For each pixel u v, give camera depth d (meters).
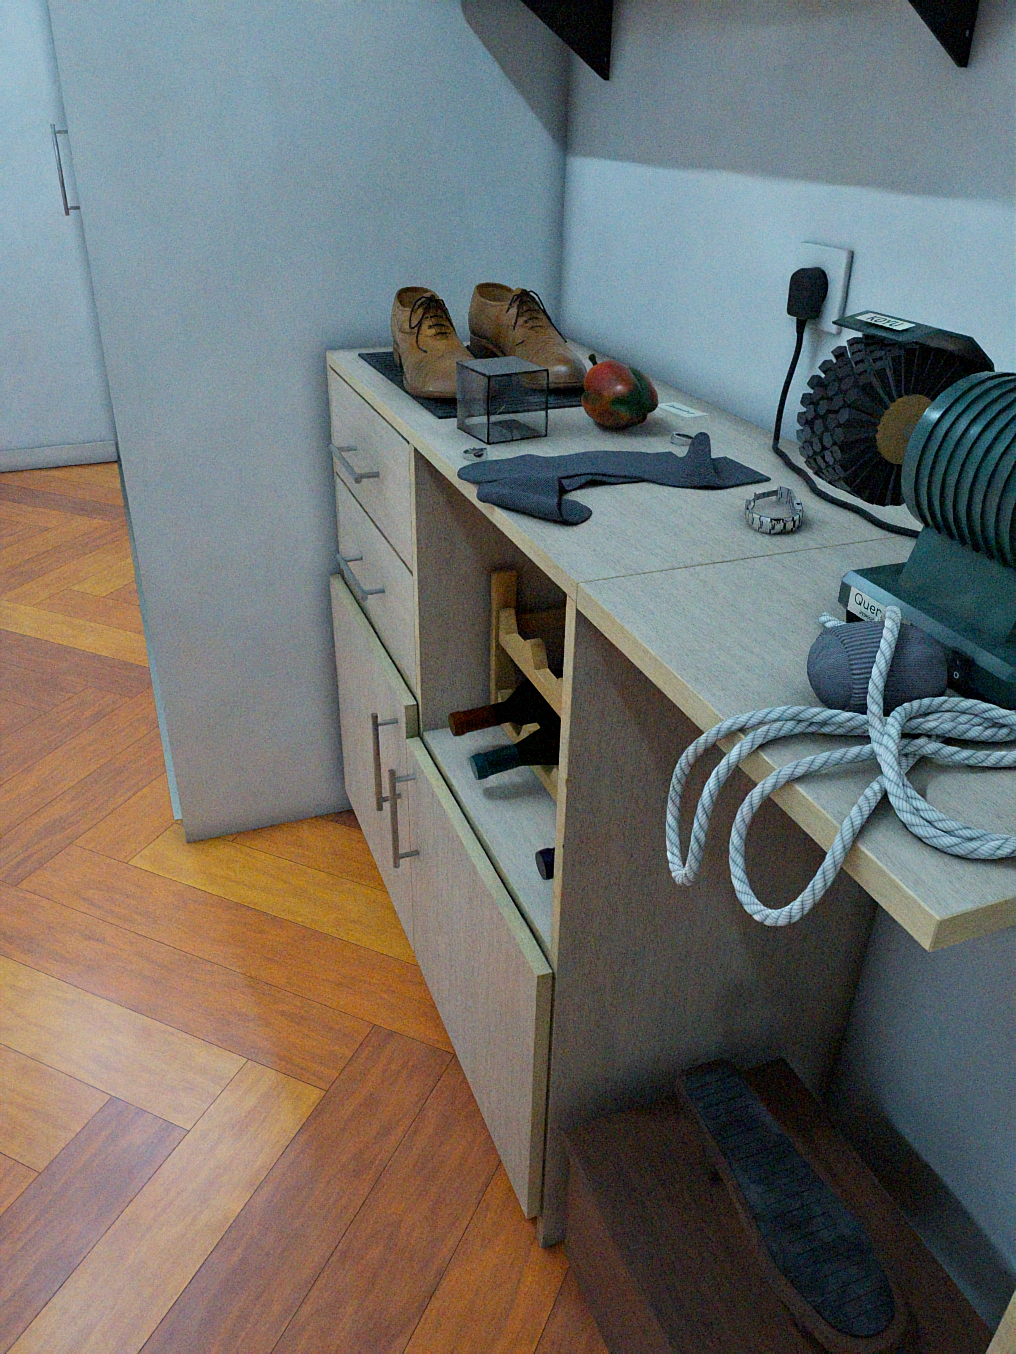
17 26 3.208
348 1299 1.172
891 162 0.953
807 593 0.794
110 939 1.677
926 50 0.891
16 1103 1.396
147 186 1.394
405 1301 1.171
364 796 1.760
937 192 0.907
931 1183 1.142
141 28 1.309
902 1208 1.200
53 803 2.001
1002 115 0.829
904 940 1.121
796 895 1.091
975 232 0.876
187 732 1.797
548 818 1.212
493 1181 1.308
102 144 1.352
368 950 1.667
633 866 0.978
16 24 3.205
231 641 1.749
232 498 1.637
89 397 3.793
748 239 1.180
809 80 1.038
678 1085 1.048
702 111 1.222
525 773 1.293
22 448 3.789
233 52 1.358
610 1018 1.072
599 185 1.494
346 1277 1.195
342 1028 1.524
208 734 1.814
